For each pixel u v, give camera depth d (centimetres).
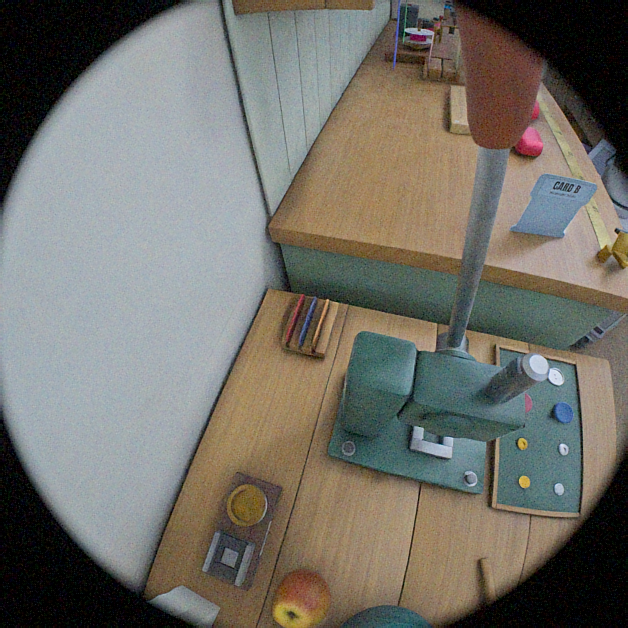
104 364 22.8
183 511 34.6
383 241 43.7
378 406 23.7
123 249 22.5
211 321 38.3
